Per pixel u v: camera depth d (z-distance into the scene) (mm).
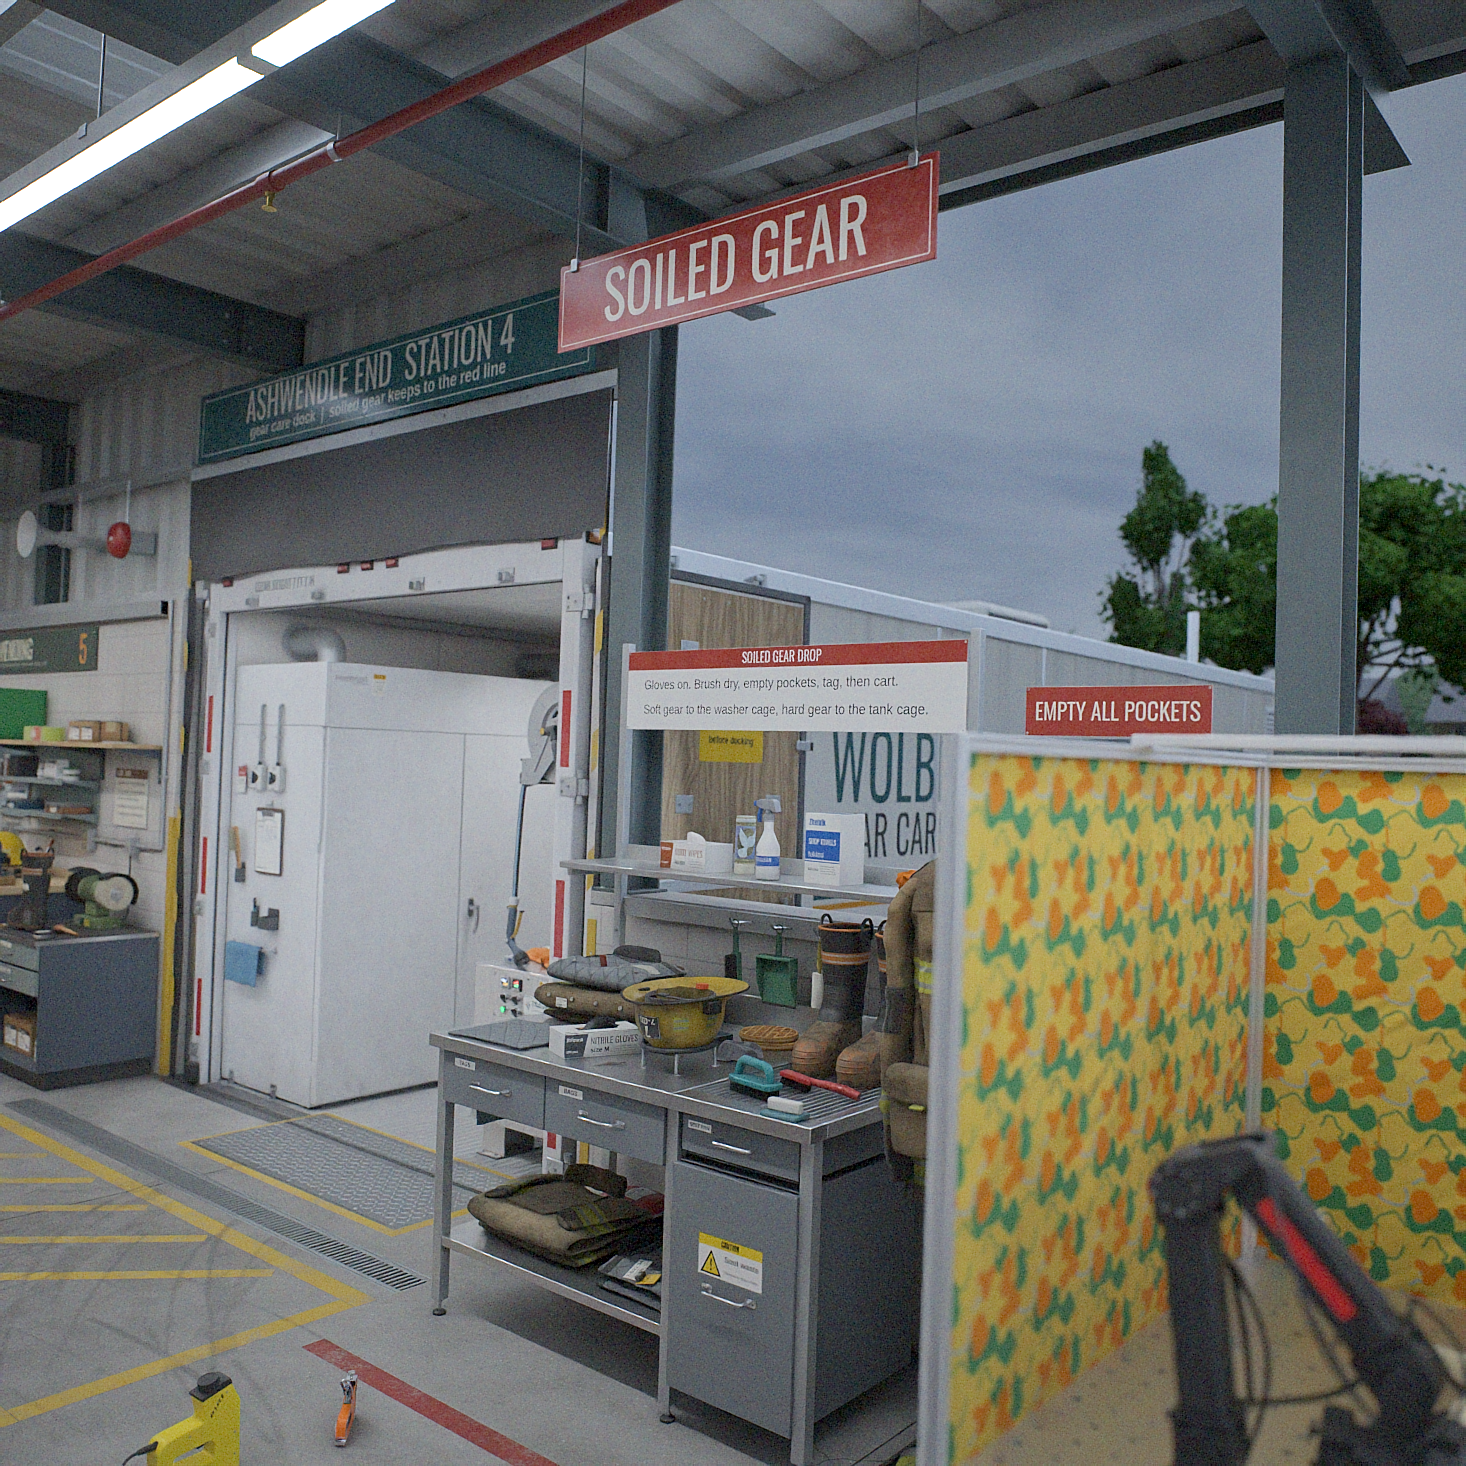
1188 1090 2014
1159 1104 1928
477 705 6625
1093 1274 1766
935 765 6769
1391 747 1614
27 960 6129
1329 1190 2134
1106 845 1779
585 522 4711
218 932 6423
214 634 6423
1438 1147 2031
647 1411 3305
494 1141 5401
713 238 3235
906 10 3829
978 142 4452
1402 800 2086
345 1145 5440
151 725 6686
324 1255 4257
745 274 3164
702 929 4266
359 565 5671
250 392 6211
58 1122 5621
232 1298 3890
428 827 6397
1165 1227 1304
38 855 6297
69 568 7775
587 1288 3484
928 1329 1444
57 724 7398
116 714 6939
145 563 7162
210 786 6401
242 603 6277
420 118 3364
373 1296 3948
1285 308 3182
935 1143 1448
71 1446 3022
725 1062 3587
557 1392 3388
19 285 5199
